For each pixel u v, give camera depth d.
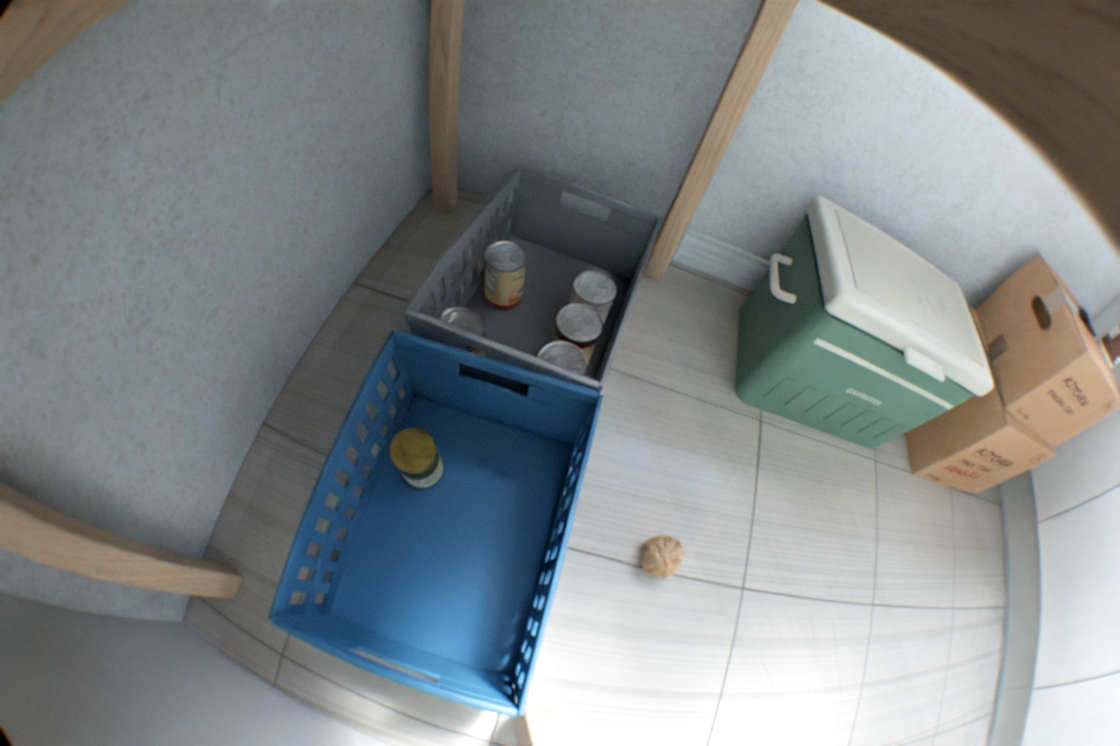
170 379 0.345
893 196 0.655
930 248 0.708
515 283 0.727
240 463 0.527
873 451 0.819
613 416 0.729
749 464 0.737
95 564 0.166
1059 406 0.489
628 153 0.775
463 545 0.563
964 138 0.485
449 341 0.560
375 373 0.483
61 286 0.152
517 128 0.777
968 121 0.454
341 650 0.316
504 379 0.600
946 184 0.578
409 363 0.565
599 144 0.773
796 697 0.524
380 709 0.414
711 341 0.864
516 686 0.403
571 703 0.481
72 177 0.126
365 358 0.680
